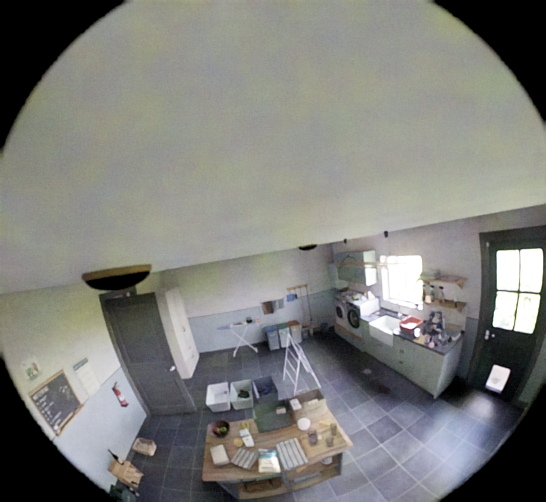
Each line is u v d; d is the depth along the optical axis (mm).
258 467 794
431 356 1715
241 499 698
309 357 3770
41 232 68
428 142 74
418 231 2428
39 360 487
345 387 2520
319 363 3451
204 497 641
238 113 52
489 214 1211
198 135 59
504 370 994
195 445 1492
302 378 3047
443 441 767
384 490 528
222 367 3754
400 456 903
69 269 295
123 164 58
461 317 1699
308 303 5039
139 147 52
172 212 143
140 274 683
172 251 446
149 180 80
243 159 86
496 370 1139
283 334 4476
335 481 866
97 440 614
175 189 101
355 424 1674
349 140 78
